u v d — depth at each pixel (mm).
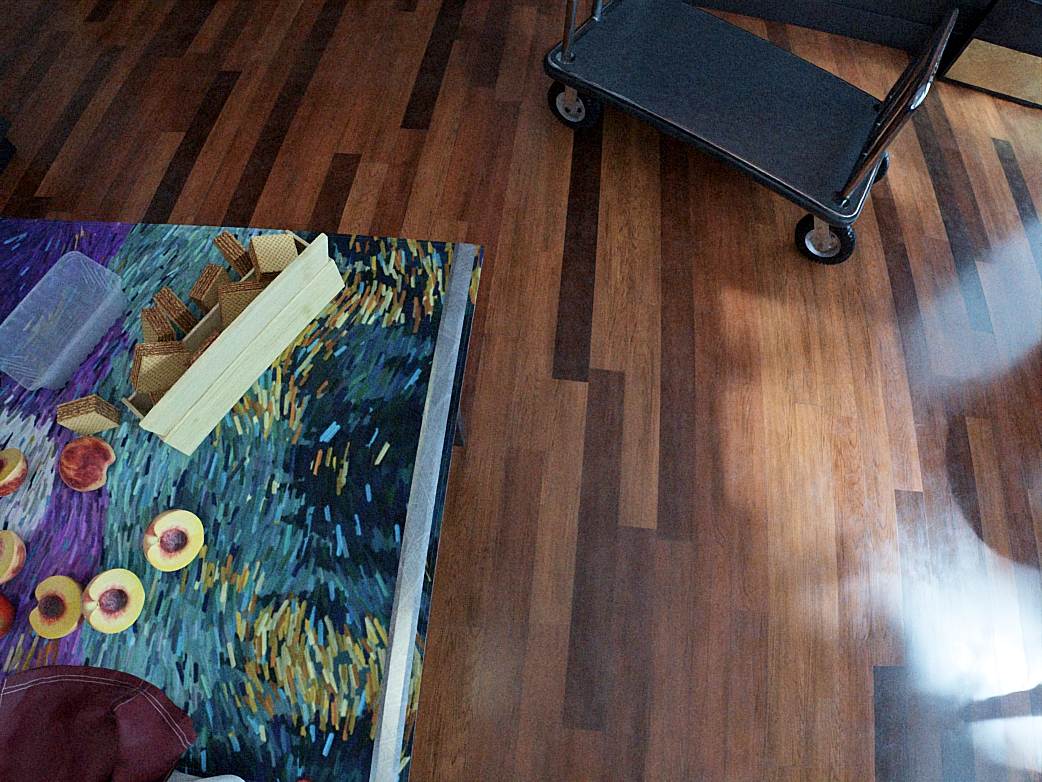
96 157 1809
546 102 1977
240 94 1939
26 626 563
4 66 1978
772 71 1709
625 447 1527
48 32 2061
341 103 1933
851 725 1295
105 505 620
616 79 1634
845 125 1641
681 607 1386
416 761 1226
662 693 1310
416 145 1869
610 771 1241
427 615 604
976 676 1346
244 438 661
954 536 1484
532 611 1365
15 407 654
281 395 683
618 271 1725
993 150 2092
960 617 1402
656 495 1485
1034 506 1530
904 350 1693
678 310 1688
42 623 536
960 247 1873
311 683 570
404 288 745
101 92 1931
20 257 736
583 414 1554
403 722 562
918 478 1541
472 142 1885
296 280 632
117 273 733
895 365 1671
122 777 480
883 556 1455
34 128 1854
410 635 592
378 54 2041
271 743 544
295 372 694
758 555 1441
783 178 1531
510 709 1281
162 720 533
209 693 557
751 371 1630
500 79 2012
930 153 2043
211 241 759
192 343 660
